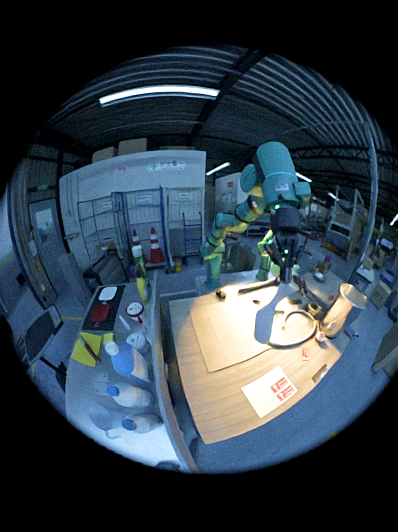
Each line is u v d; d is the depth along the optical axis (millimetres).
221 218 669
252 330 634
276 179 225
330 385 481
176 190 2384
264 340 350
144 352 422
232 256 2631
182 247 2931
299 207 255
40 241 910
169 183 2267
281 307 784
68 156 1098
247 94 939
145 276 817
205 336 604
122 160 1670
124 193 1917
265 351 511
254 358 483
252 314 741
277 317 709
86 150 1743
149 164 1930
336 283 979
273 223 260
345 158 1384
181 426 342
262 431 297
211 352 520
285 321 673
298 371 368
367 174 1534
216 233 788
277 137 2535
